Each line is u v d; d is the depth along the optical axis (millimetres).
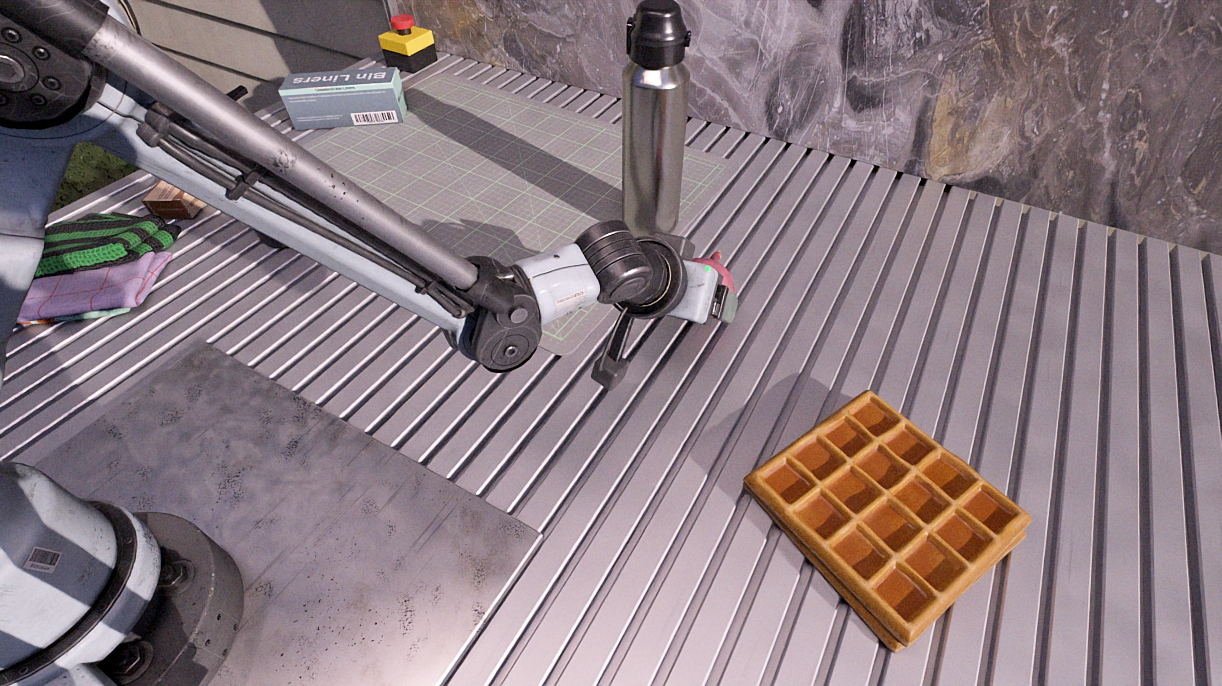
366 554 483
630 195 724
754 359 637
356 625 447
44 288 688
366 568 475
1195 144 692
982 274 742
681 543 513
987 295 702
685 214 806
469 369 634
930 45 758
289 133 958
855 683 431
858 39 795
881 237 776
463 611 453
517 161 896
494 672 437
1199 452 559
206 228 792
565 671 436
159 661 389
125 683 379
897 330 681
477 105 1015
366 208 261
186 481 528
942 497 495
